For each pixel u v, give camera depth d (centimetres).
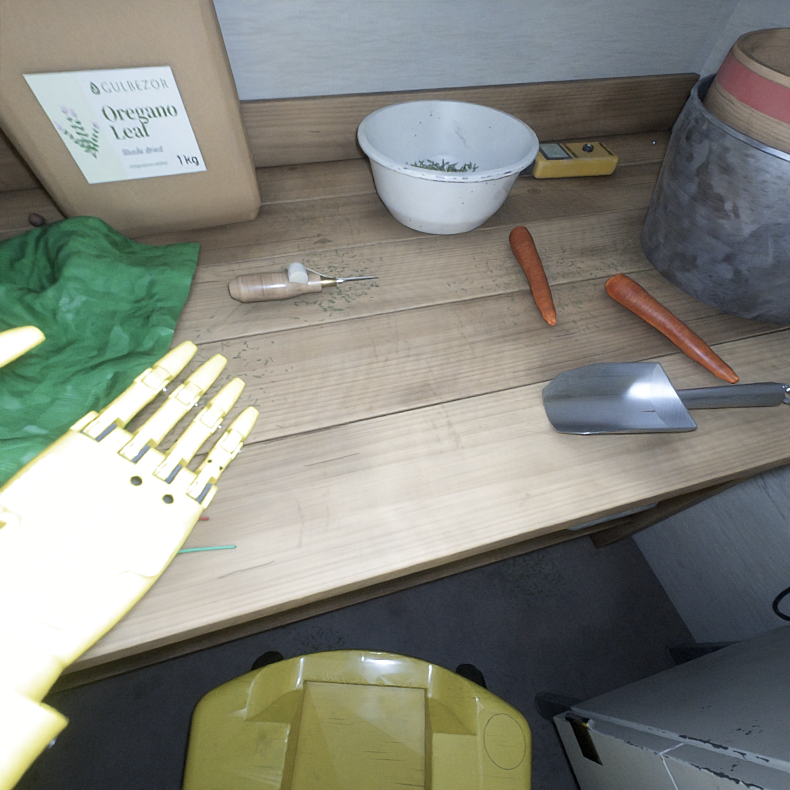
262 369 38.9
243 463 32.9
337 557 28.7
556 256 51.5
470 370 39.6
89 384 36.0
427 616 101.0
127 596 16.8
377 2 52.9
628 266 50.7
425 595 103.8
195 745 57.6
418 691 68.1
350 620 99.9
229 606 26.6
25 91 36.6
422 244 52.2
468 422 35.9
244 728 58.8
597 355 41.3
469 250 51.7
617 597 104.9
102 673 74.6
